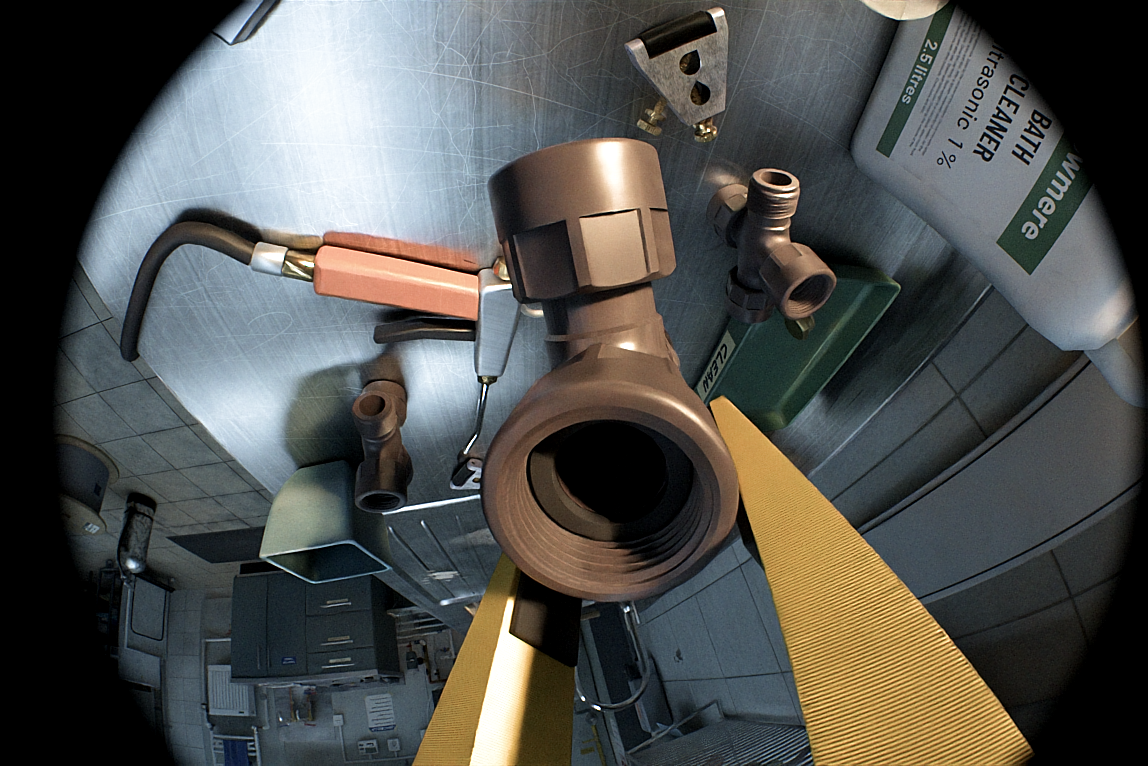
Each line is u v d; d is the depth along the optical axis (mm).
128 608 1684
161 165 112
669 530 60
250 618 2118
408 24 116
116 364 905
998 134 114
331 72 120
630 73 157
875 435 393
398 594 2935
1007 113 105
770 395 443
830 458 448
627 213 63
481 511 515
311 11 95
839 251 287
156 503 1547
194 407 231
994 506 241
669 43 140
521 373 312
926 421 330
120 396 1002
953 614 303
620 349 65
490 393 321
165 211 129
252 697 2164
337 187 162
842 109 187
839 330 367
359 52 118
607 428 99
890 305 335
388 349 254
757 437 59
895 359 340
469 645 64
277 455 303
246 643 2017
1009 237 128
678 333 322
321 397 269
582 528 62
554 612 73
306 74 116
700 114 171
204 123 110
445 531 539
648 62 146
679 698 1074
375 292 197
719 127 189
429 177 175
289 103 123
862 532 387
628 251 64
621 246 64
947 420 307
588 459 77
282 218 163
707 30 138
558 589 55
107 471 1197
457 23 122
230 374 223
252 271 177
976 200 138
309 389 259
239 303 188
